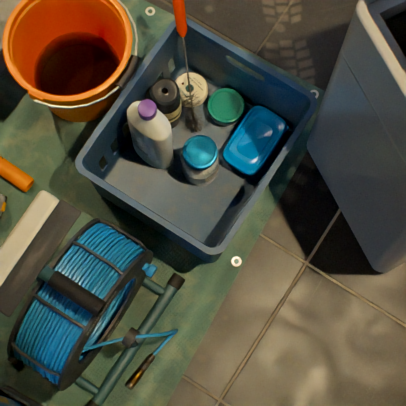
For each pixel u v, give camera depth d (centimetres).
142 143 179.3
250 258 187.8
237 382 182.4
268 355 183.6
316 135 178.9
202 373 182.8
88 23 188.0
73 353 153.7
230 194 190.3
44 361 157.2
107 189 171.3
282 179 191.2
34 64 189.7
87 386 180.3
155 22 198.9
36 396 181.5
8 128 193.6
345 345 184.0
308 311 185.5
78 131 193.5
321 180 191.4
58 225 135.0
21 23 178.0
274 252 188.1
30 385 182.0
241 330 184.7
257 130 188.7
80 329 153.6
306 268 187.4
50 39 190.4
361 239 182.8
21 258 133.9
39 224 134.9
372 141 149.3
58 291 149.7
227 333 184.5
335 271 187.3
